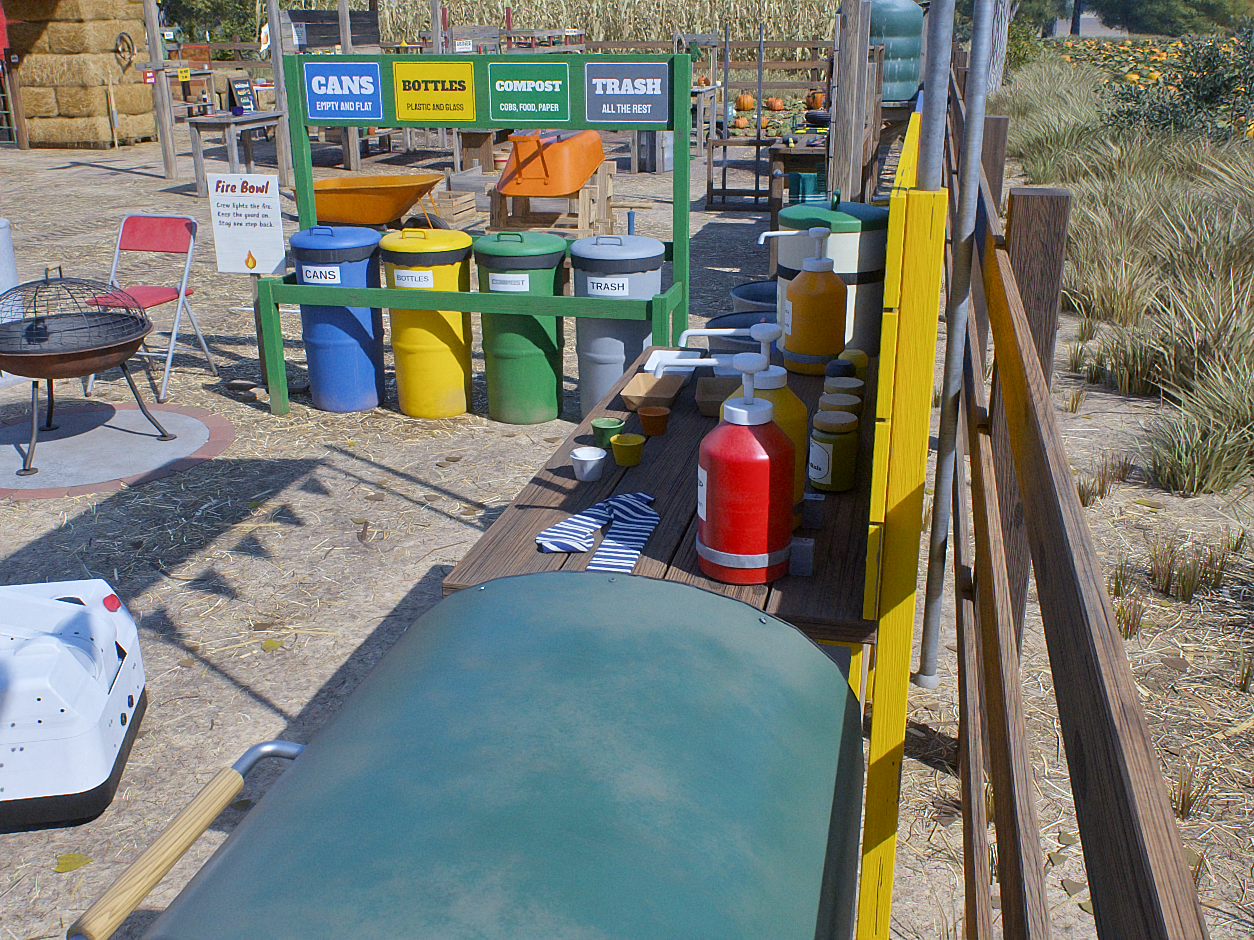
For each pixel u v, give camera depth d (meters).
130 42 17.224
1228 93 13.318
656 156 13.712
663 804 0.924
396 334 5.338
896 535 1.627
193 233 5.778
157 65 13.253
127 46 17.205
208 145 17.465
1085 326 6.544
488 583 1.301
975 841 1.903
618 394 2.664
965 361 3.380
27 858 2.590
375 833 0.874
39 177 13.954
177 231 5.807
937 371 6.087
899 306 1.589
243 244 5.612
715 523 1.741
